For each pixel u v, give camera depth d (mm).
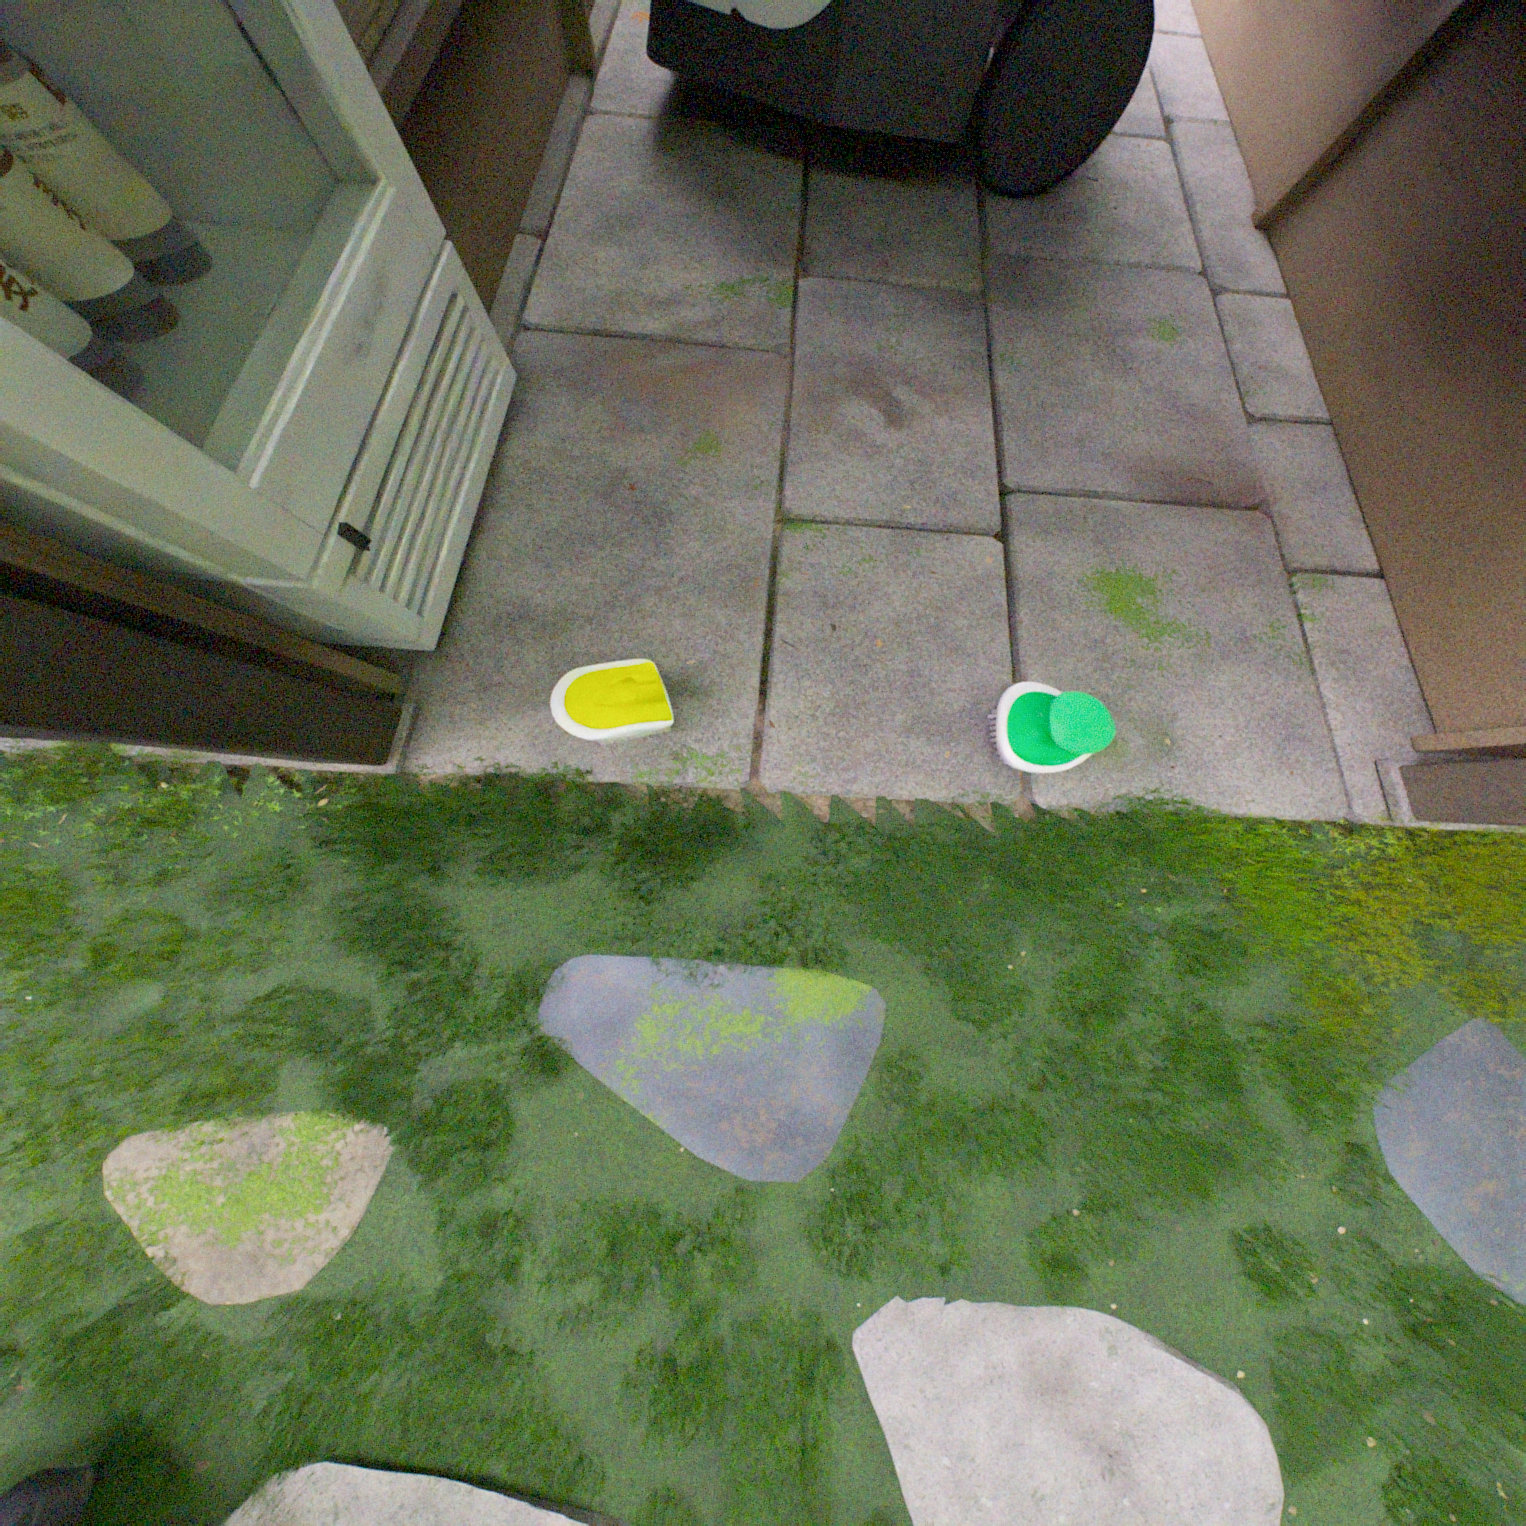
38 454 182
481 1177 326
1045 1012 375
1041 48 529
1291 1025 382
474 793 397
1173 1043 370
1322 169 609
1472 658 444
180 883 368
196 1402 289
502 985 358
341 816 388
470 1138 333
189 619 255
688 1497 289
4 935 349
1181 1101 363
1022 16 517
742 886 389
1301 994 389
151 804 383
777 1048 357
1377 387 533
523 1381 296
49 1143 319
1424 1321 333
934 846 407
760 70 573
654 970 367
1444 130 500
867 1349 309
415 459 368
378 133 303
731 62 577
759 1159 337
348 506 309
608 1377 302
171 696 238
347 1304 303
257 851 377
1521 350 434
